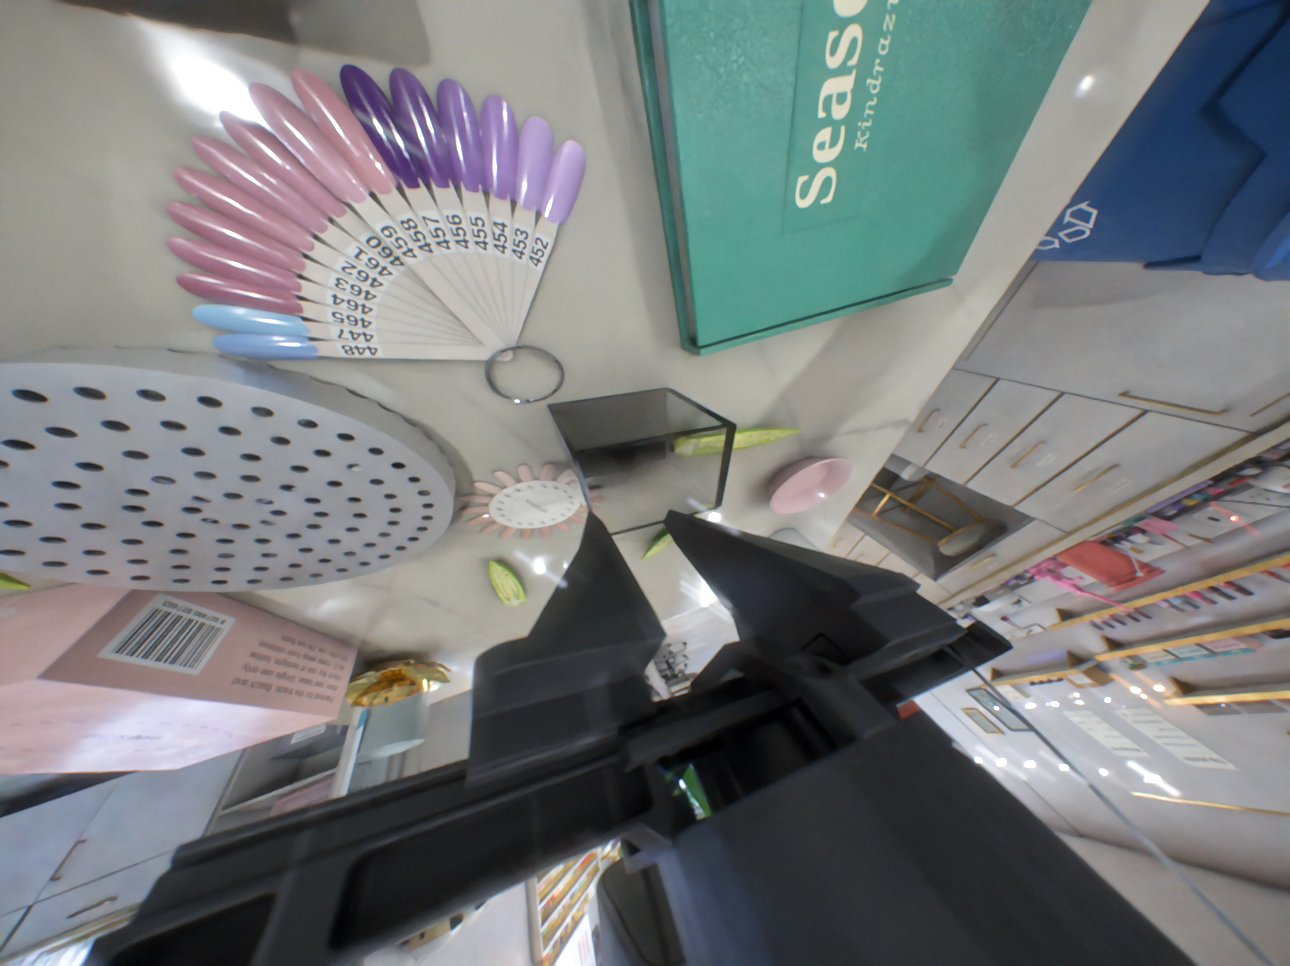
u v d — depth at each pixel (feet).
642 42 0.332
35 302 0.336
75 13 0.244
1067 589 4.898
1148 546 4.406
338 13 0.277
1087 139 0.576
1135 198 1.767
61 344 0.363
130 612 0.551
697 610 10.357
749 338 0.573
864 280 0.562
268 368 0.426
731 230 0.437
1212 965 4.293
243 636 0.713
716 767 0.194
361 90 0.300
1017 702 7.294
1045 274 3.320
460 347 0.482
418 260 0.397
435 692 1.565
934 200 0.497
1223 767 4.736
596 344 0.561
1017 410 3.957
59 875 4.593
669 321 0.573
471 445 0.628
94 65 0.260
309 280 0.390
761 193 0.416
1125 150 1.693
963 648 0.313
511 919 7.161
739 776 0.189
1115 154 1.724
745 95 0.345
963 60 0.383
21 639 0.486
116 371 0.331
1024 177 0.591
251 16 0.266
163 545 0.483
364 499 0.537
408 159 0.339
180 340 0.392
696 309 0.503
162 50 0.264
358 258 0.384
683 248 0.469
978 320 0.842
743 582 0.349
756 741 0.191
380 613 0.939
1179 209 1.693
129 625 0.545
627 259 0.482
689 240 0.429
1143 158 1.664
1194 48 1.458
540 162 0.374
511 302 0.467
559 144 0.374
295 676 0.800
